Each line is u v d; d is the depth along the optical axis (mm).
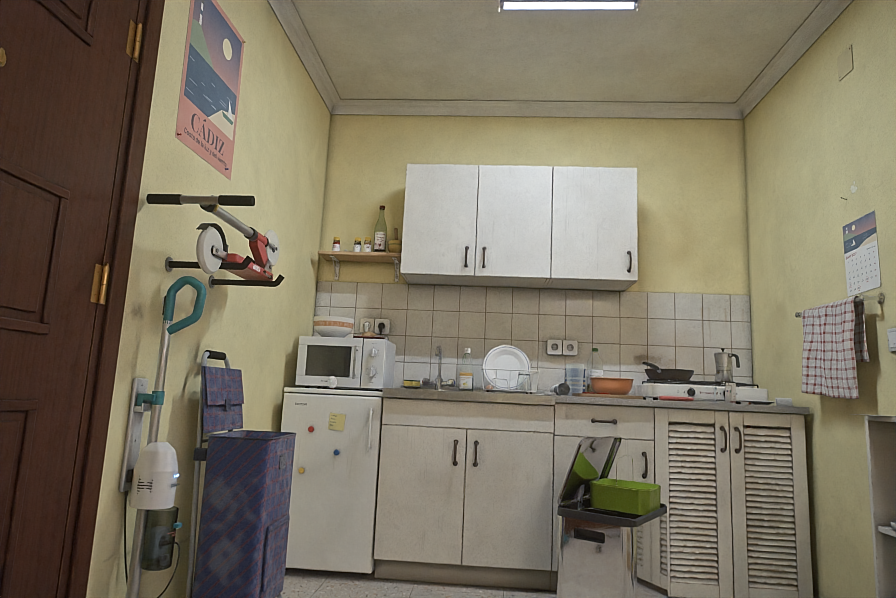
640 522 2197
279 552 2057
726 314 3348
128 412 1725
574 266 3142
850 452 2383
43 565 1414
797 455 2653
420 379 3405
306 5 2770
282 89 2866
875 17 2319
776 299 3045
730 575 2593
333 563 2723
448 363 3409
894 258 2161
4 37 1251
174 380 1972
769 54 2985
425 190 3266
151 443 1721
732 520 2628
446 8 2745
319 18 2863
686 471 2676
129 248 1683
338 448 2804
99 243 1576
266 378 2788
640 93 3420
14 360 1307
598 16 2751
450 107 3644
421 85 3445
